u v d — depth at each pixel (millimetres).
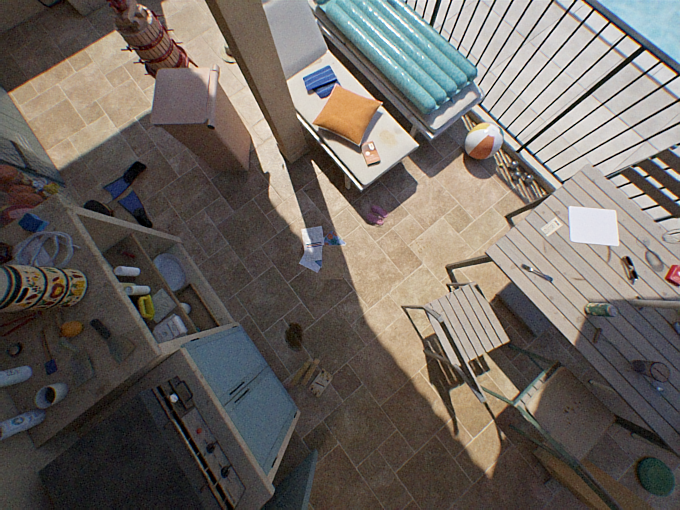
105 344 1093
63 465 923
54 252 1164
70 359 1081
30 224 1173
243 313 1985
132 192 2178
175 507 892
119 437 937
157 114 1566
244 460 1125
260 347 1935
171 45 2029
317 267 2044
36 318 1119
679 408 1158
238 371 1512
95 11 2568
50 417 1043
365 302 1987
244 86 2380
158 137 2291
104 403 1134
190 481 910
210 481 925
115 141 2289
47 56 2472
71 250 1161
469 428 1810
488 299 1977
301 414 1843
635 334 1219
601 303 1177
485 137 1937
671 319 1230
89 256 1168
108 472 916
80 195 2195
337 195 2161
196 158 2246
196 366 1229
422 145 2238
